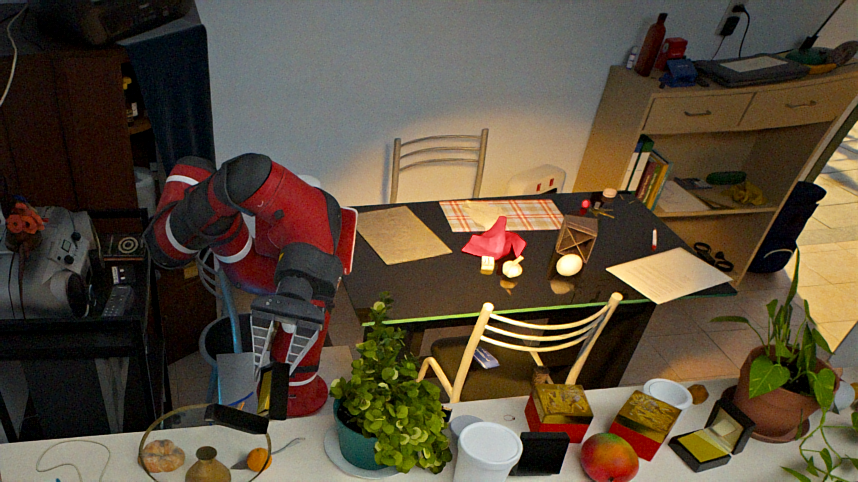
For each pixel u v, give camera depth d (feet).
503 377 7.518
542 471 4.479
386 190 10.700
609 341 8.012
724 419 4.651
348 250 5.429
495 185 10.908
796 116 9.578
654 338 10.586
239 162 3.645
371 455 4.480
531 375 7.546
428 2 8.901
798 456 4.770
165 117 7.754
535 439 4.337
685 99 9.150
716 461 4.622
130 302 6.406
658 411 4.669
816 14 9.826
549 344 8.592
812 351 4.656
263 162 3.576
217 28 8.783
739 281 11.580
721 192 10.926
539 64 9.659
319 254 3.666
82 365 6.197
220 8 8.624
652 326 10.798
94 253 6.568
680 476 4.629
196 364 10.079
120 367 7.389
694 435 4.762
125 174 7.901
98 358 6.149
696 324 10.855
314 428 4.919
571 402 4.723
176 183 4.752
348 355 7.015
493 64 9.578
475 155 10.506
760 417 4.789
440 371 7.676
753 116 9.469
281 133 9.852
